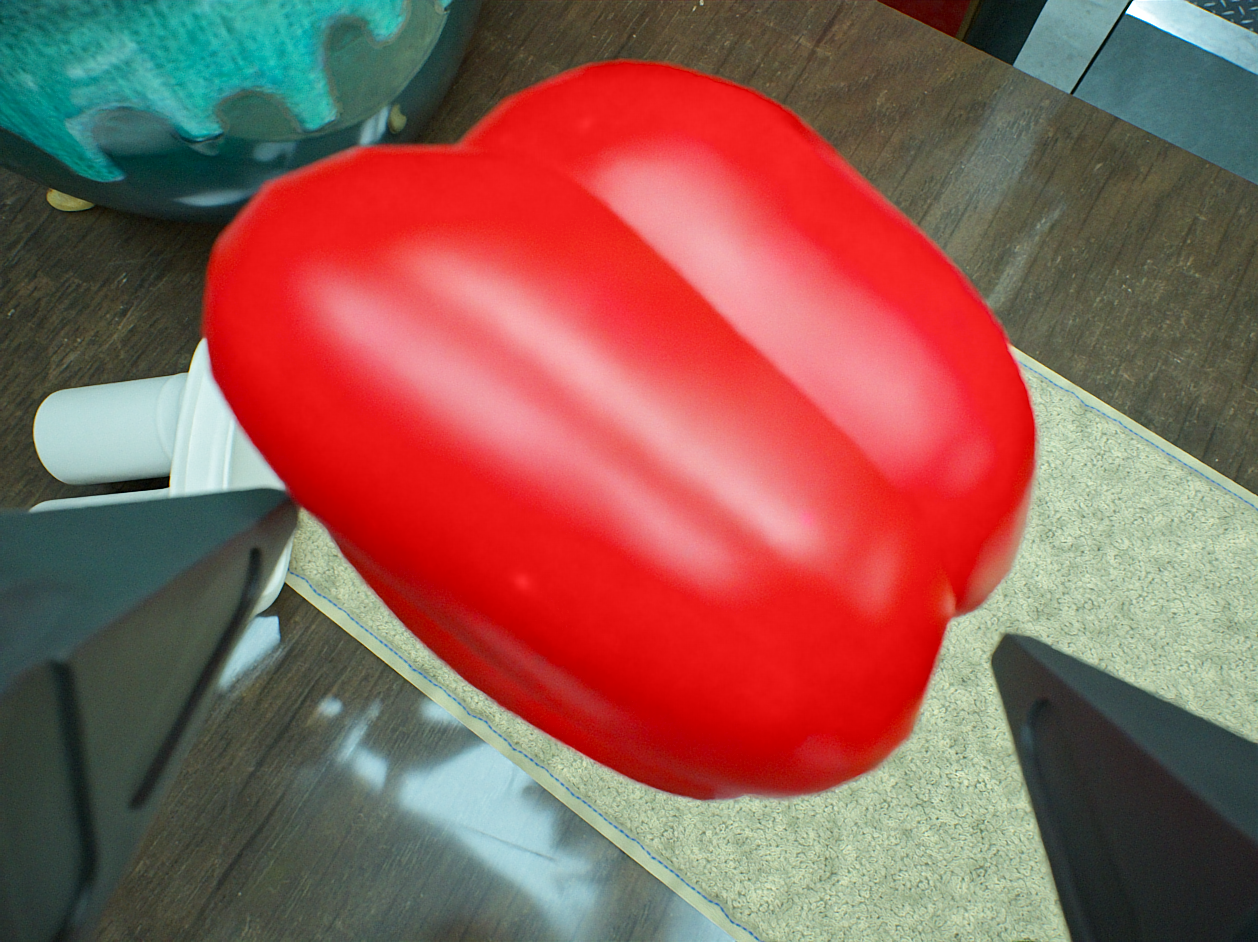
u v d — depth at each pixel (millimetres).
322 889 387
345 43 341
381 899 385
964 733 397
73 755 68
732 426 81
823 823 387
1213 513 425
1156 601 413
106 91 313
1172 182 483
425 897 385
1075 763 99
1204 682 402
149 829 395
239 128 349
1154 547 421
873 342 86
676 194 86
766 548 80
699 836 387
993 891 378
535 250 81
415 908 384
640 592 79
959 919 375
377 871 388
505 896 385
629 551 78
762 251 86
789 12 521
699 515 79
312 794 398
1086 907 92
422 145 498
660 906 382
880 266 88
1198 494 428
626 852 385
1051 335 458
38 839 65
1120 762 91
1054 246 473
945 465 87
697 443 80
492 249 80
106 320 469
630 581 79
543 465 77
